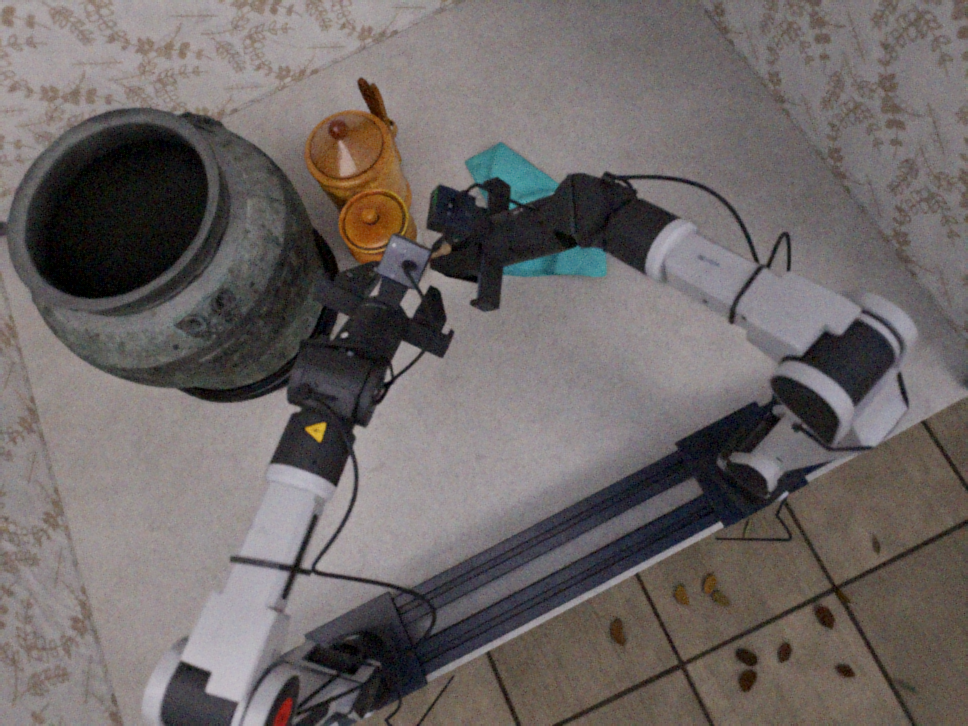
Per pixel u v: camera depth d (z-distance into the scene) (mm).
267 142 1132
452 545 908
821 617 1461
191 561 940
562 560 887
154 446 996
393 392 980
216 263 742
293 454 491
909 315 930
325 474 495
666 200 1021
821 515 1528
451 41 1151
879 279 950
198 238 705
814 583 1488
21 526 887
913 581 1468
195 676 441
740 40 1061
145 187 950
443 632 840
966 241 823
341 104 1138
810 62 934
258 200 772
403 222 894
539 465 927
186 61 1023
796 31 930
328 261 1018
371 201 900
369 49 1166
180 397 1014
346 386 521
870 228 973
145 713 437
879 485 1532
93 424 1017
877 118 866
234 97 1129
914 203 876
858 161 939
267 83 1136
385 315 614
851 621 1459
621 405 938
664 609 1507
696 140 1045
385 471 947
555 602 835
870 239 968
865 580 1480
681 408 928
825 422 468
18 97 944
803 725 1412
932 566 1472
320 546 927
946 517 1497
